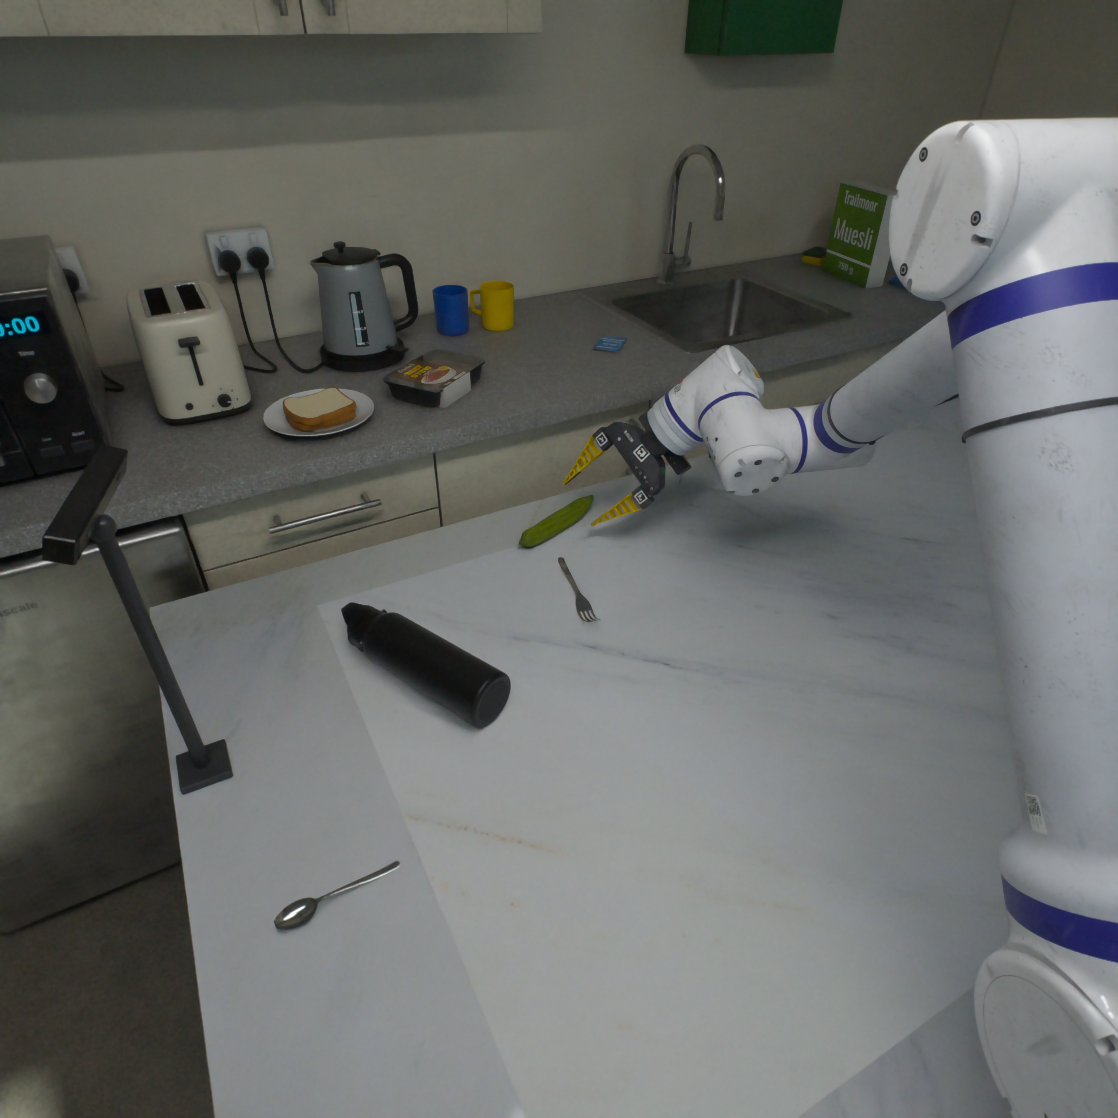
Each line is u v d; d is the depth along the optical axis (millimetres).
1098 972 480
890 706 1046
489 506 1557
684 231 2126
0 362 1092
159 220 1505
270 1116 656
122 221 1476
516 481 1557
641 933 787
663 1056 695
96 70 1341
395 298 1821
